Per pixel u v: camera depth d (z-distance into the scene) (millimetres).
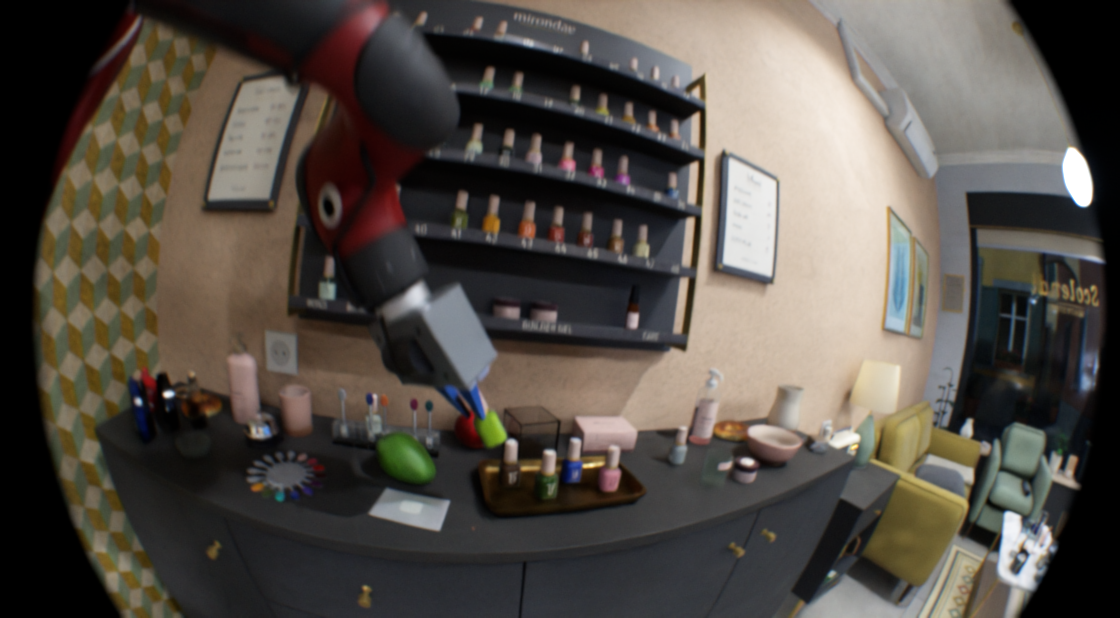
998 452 665
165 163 303
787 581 607
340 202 214
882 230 1131
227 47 73
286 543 247
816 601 833
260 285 485
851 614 669
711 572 464
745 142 792
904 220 1260
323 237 251
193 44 209
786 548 551
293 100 437
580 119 567
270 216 476
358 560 280
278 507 269
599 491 488
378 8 125
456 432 561
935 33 509
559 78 608
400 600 299
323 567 264
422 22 466
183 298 404
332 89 137
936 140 1362
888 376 886
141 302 303
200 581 174
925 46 663
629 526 407
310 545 259
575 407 719
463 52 520
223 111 378
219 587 192
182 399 349
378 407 591
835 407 1093
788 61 841
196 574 172
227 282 453
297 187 228
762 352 883
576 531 389
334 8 99
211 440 309
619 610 408
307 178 220
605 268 686
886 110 1075
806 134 883
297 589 250
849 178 993
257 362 495
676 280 742
